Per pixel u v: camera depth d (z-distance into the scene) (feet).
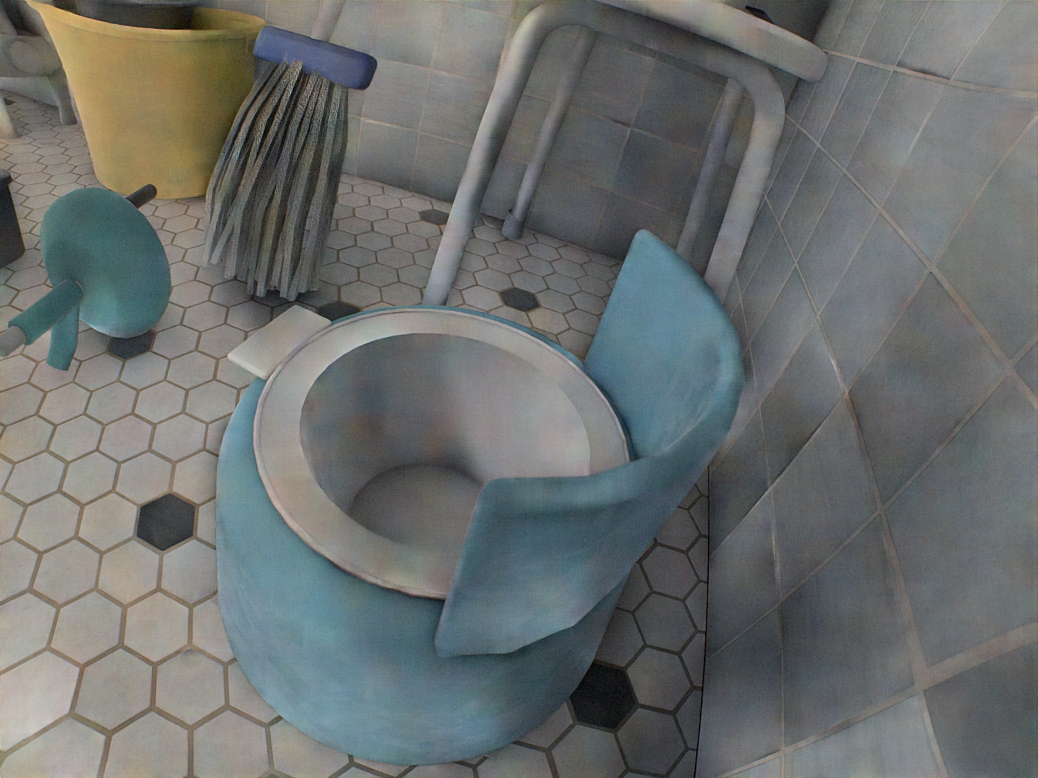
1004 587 0.547
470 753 1.020
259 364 1.029
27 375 1.435
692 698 1.269
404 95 2.675
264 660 0.903
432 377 1.310
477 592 0.622
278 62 1.648
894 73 1.222
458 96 2.625
